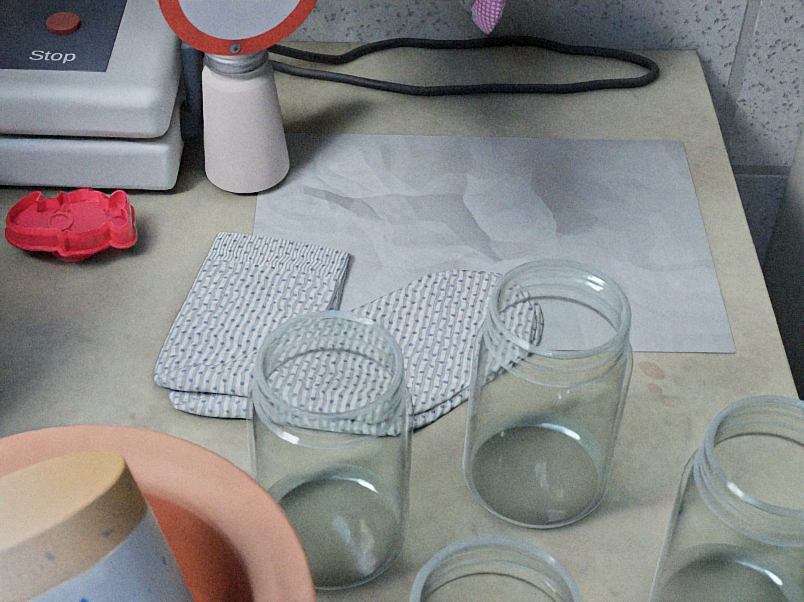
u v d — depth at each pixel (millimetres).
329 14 1039
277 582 491
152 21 897
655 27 1048
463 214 899
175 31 602
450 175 928
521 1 1032
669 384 794
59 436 538
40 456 531
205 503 521
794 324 1122
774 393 791
